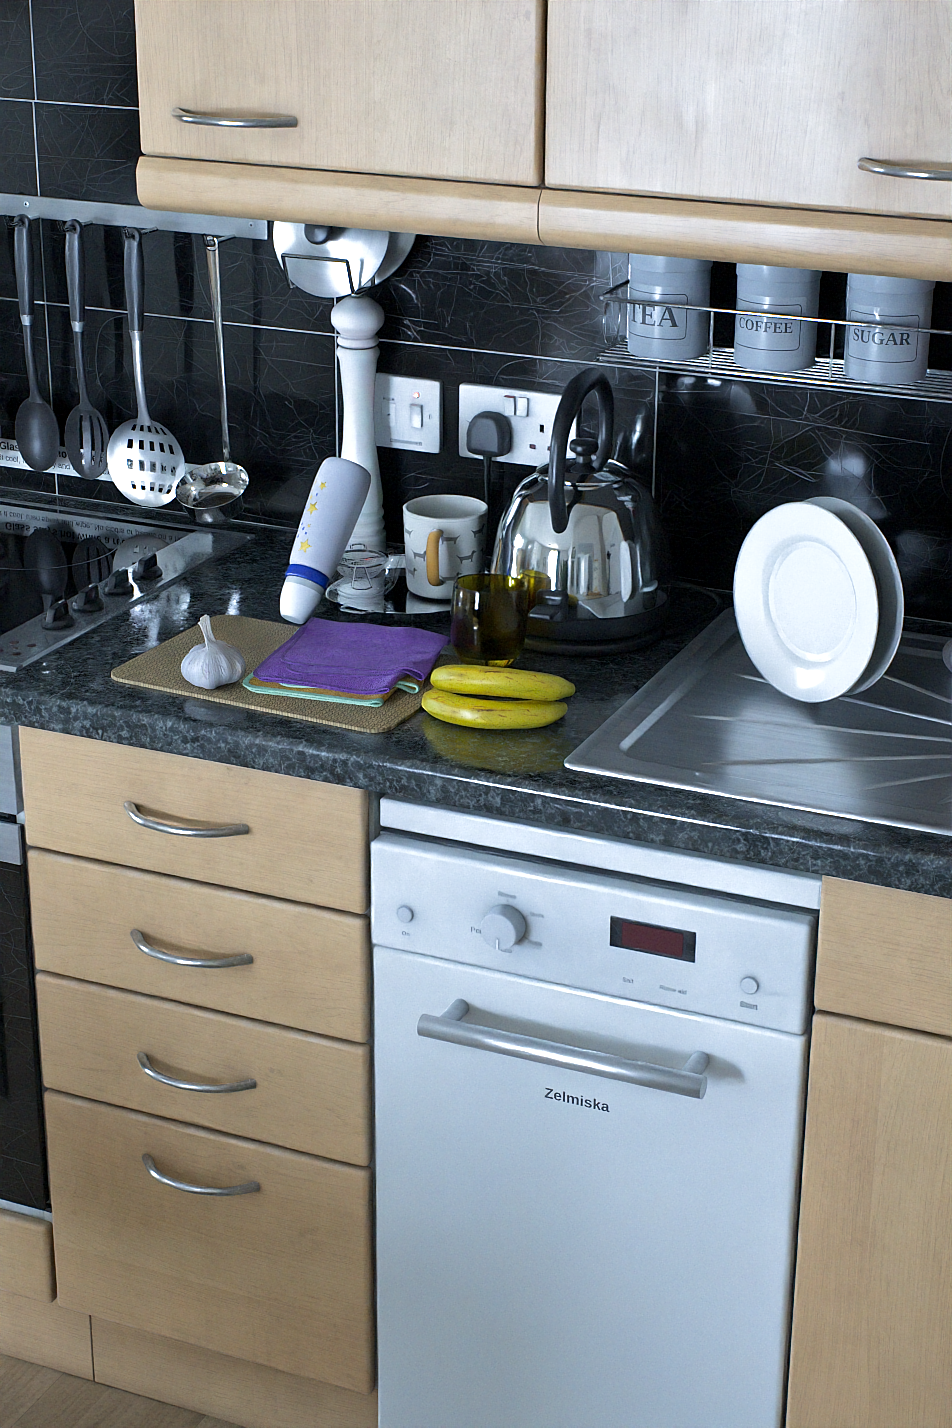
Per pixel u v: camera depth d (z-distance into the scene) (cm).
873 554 236.9
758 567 245.2
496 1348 251.6
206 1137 257.4
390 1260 253.3
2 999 262.5
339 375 285.7
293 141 242.8
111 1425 280.0
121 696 243.6
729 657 256.5
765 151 223.7
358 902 238.8
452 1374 255.2
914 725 239.0
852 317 249.2
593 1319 245.1
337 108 239.6
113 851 249.2
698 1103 231.0
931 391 257.5
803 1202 229.8
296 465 292.3
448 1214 248.0
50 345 300.8
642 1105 233.7
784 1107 227.3
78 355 293.9
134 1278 268.8
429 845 234.8
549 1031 235.2
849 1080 223.1
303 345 286.3
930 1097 220.3
